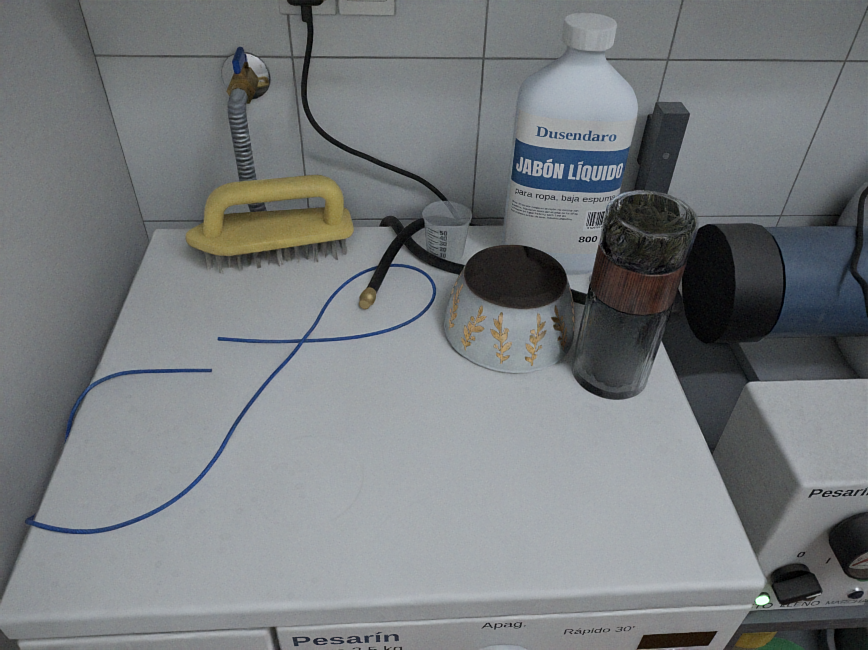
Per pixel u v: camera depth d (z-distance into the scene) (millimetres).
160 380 589
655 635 507
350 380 596
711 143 830
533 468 533
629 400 589
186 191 827
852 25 747
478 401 583
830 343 905
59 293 633
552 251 693
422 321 655
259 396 579
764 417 571
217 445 540
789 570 590
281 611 450
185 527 487
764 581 474
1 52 544
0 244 538
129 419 556
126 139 779
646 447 552
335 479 520
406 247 742
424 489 516
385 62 741
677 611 486
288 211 721
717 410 839
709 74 773
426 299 679
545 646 508
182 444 540
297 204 849
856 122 824
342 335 637
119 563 465
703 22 735
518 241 693
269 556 472
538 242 688
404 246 743
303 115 774
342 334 638
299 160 810
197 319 647
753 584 472
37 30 602
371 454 538
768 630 656
